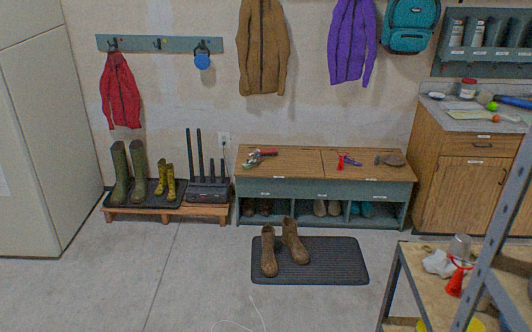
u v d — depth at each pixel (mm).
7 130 2023
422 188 2585
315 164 2678
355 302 2257
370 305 2240
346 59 2462
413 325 1548
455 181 2423
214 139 2917
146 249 2609
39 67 2219
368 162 2712
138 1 2439
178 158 3011
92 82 2720
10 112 1985
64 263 2489
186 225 2828
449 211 2541
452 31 2433
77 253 2567
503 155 2323
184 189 2982
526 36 2456
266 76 2530
